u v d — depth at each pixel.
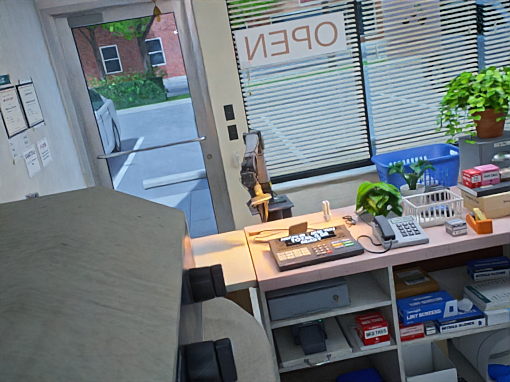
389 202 2.443
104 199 0.529
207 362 0.355
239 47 3.817
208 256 2.425
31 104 3.159
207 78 3.888
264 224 2.704
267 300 2.179
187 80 4.094
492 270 2.639
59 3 3.720
